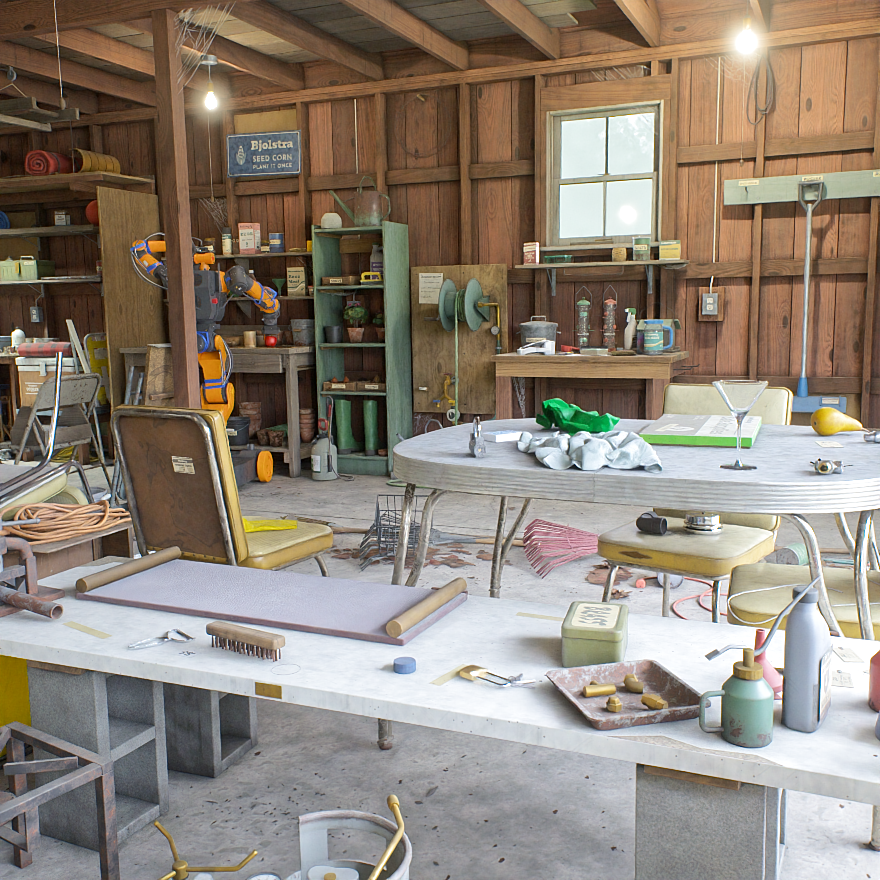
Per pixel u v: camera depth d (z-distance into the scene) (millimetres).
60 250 7766
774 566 2398
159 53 4394
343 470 6509
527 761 2375
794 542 4471
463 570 4087
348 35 5826
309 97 6608
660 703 1567
